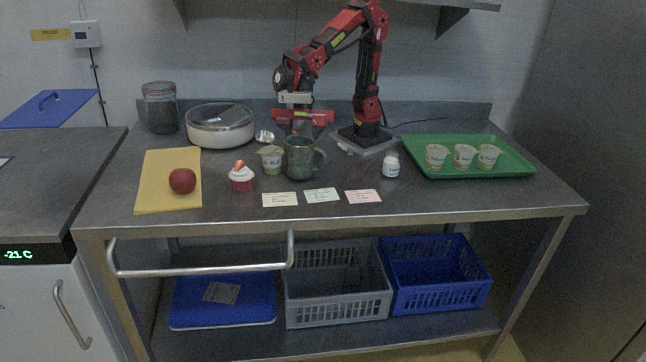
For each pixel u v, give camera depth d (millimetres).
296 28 1338
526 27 1476
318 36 1033
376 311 1475
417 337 1400
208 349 1286
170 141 1203
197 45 1307
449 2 1134
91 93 1138
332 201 991
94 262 1041
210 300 1435
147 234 861
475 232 2103
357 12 1013
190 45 1302
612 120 1155
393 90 1538
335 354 1334
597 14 1175
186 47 1304
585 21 1230
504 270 1775
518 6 1421
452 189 1090
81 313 1003
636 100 1059
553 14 1382
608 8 1127
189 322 1346
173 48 1297
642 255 1055
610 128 1165
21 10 1116
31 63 1219
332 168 1138
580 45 1265
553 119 1428
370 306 1402
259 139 1249
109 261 809
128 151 1129
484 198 1063
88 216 857
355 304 1496
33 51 1199
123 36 1240
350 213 953
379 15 1051
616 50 1116
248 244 1757
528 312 1599
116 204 905
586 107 1261
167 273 857
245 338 1339
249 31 1313
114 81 1319
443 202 1029
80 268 952
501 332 1450
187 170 937
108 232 839
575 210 1083
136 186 977
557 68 1388
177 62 1327
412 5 1358
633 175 1085
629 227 1103
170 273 859
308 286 1556
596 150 1228
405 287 1386
